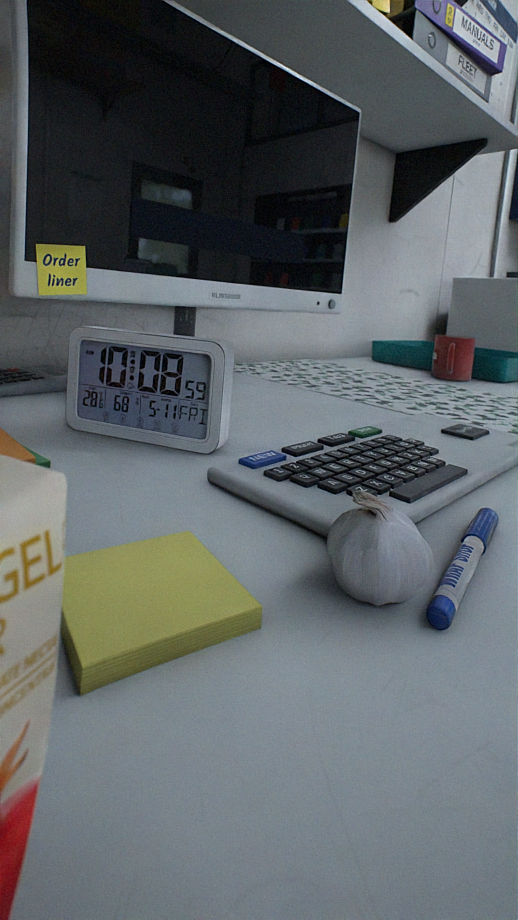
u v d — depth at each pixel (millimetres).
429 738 176
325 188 789
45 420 519
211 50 609
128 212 557
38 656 93
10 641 87
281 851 142
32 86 474
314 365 1127
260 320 1108
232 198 659
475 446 500
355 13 752
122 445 455
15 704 90
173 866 139
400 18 877
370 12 762
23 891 137
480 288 1510
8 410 547
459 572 259
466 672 206
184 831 144
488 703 193
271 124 692
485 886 147
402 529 238
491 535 314
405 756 168
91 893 136
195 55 594
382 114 1127
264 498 338
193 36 589
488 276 1957
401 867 144
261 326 1113
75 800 150
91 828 145
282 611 233
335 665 202
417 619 236
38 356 777
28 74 471
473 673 206
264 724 173
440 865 147
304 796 153
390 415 671
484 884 147
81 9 498
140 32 543
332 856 143
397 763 166
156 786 153
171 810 148
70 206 512
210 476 376
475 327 1522
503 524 351
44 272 501
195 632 202
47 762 159
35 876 139
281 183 719
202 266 638
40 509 93
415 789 160
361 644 215
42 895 136
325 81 983
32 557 90
